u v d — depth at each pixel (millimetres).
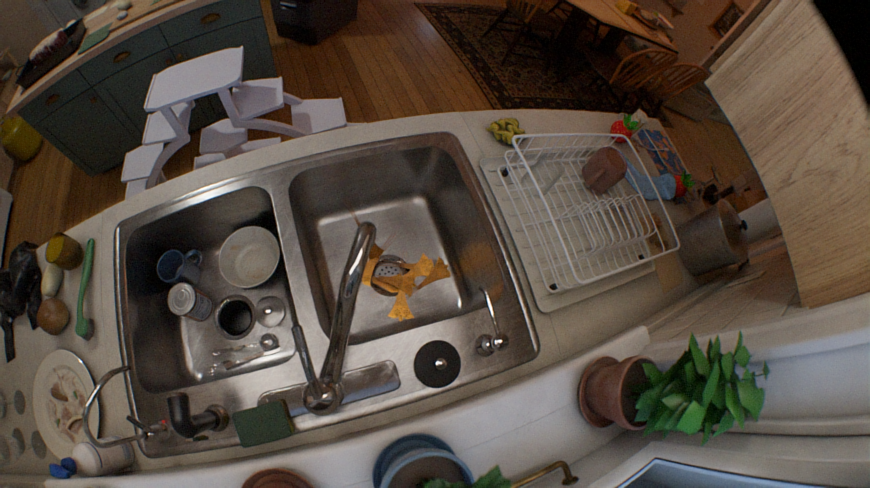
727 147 2002
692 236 566
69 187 1658
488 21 2035
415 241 821
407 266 794
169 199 627
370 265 806
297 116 1170
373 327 776
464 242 719
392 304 789
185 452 523
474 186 638
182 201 623
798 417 89
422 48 1902
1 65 1372
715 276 623
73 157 1326
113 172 1671
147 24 830
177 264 778
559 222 622
